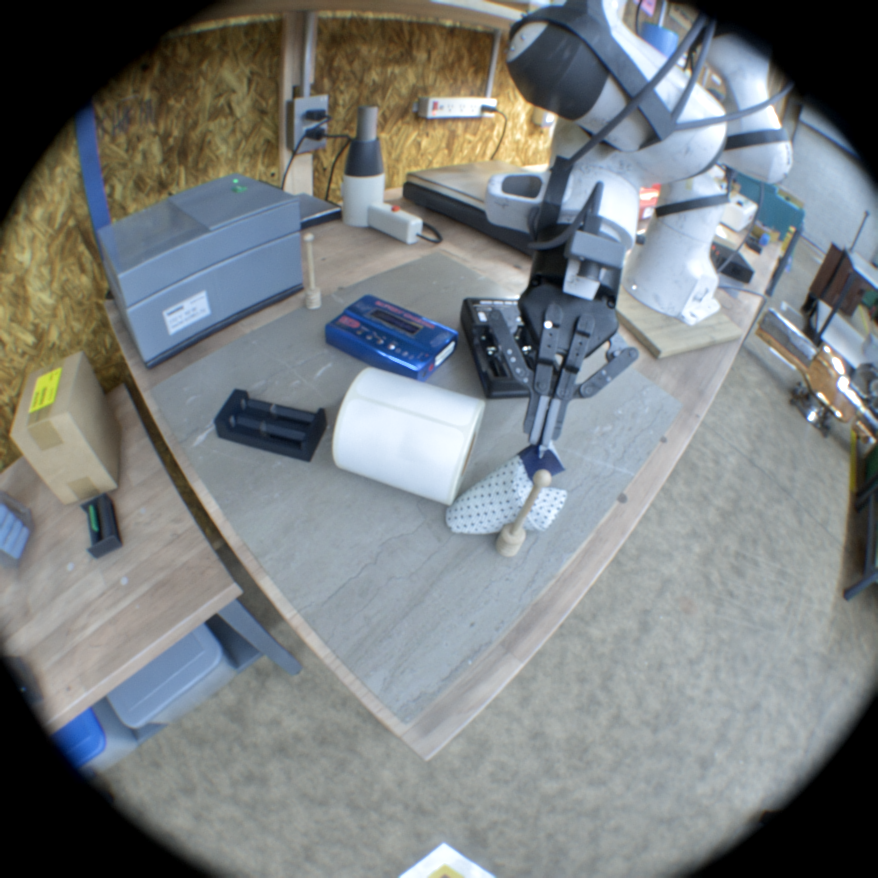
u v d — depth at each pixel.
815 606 1.277
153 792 0.697
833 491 1.705
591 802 0.863
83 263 0.511
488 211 0.348
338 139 0.753
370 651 0.310
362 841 0.753
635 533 1.453
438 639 0.322
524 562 0.373
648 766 0.929
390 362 0.481
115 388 0.673
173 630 0.441
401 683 0.296
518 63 0.209
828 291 3.442
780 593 1.319
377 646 0.313
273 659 0.848
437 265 0.674
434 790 0.879
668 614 1.261
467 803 0.860
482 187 0.771
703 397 0.553
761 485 1.666
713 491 1.613
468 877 0.702
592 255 0.254
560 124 0.311
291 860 0.674
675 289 0.623
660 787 0.879
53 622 0.390
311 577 0.342
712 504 1.569
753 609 1.276
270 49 0.493
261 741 0.896
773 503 1.607
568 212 0.306
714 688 1.087
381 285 0.619
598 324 0.331
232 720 0.916
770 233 1.226
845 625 1.209
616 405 0.514
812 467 1.794
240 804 0.757
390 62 0.679
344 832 0.764
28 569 0.422
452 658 0.314
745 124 0.373
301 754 0.896
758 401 2.062
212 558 0.513
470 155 1.055
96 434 0.500
